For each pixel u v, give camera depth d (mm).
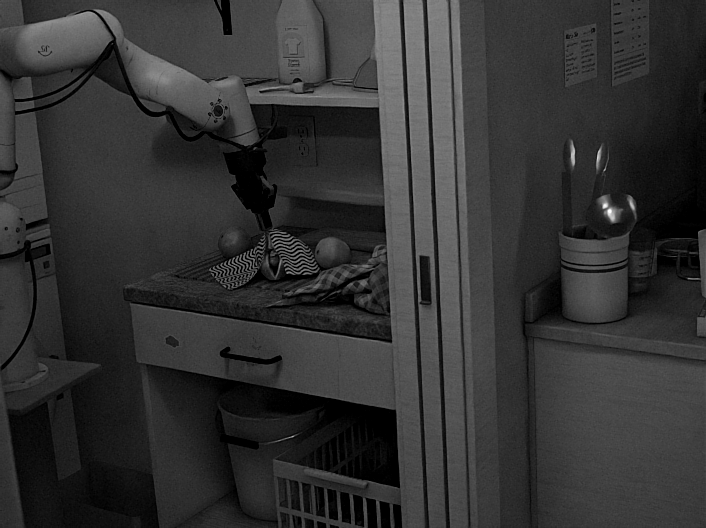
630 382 2053
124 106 2976
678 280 2314
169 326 2325
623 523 2129
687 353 1966
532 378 2158
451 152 1856
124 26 2910
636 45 2466
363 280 2126
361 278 2135
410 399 2018
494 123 1961
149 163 2978
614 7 2346
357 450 2583
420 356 1999
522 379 2147
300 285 2281
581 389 2108
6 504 1141
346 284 2155
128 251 3095
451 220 1886
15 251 1970
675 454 2040
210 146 2856
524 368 2150
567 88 2196
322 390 2154
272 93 2426
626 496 2112
